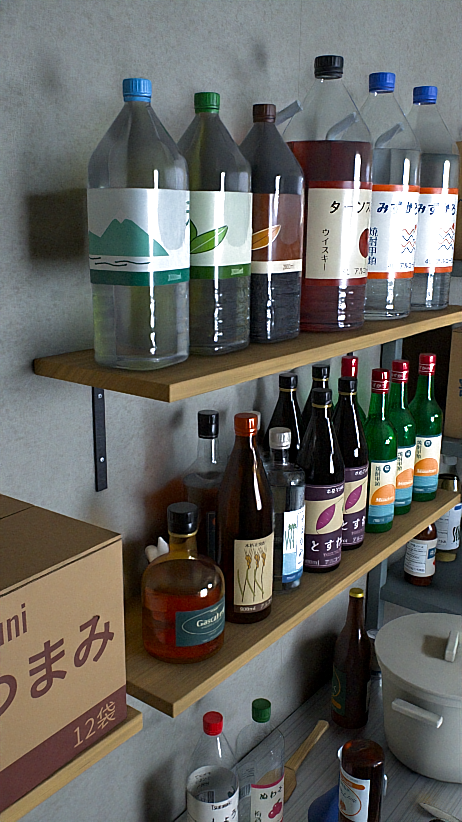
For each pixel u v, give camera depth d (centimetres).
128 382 82.5
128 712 77.8
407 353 176.7
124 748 118.0
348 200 107.7
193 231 89.6
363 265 112.5
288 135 125.4
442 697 133.4
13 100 83.8
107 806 117.0
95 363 89.2
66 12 87.3
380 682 170.5
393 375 140.1
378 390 131.5
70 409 97.7
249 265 96.1
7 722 63.6
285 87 122.6
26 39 83.8
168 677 93.8
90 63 91.2
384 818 132.3
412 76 156.2
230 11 109.3
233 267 92.8
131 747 119.3
